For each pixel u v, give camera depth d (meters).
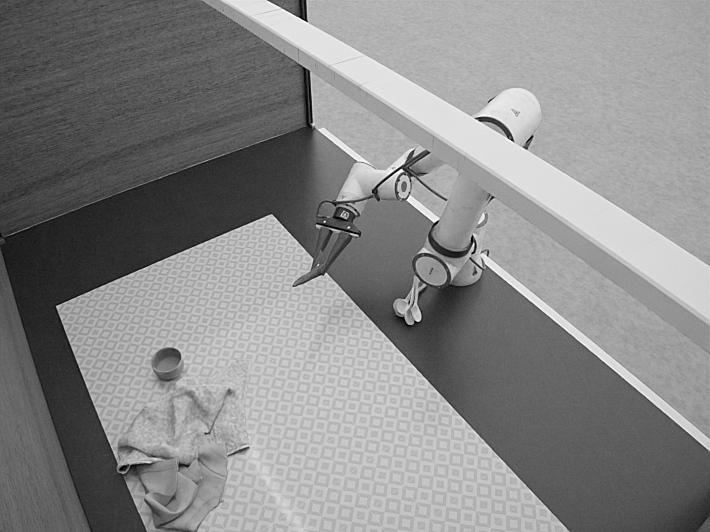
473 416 1.272
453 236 1.302
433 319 1.484
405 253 1.670
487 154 0.313
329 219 1.455
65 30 1.461
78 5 1.442
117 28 1.547
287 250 1.672
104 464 1.170
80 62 1.541
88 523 1.076
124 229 1.742
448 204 1.266
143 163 1.874
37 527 0.758
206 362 1.371
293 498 1.126
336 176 1.957
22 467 0.836
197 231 1.736
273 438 1.224
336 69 0.393
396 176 1.383
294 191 1.891
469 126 0.336
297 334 1.440
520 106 1.076
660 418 1.264
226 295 1.536
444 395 1.313
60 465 1.098
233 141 2.047
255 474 1.162
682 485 1.142
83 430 1.228
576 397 1.308
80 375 1.337
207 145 1.988
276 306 1.509
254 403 1.289
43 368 1.349
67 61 1.517
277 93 2.033
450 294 1.550
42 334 1.428
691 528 1.073
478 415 1.274
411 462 1.187
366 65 0.398
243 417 1.248
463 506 1.116
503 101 1.080
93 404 1.279
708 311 0.228
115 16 1.522
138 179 1.900
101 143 1.735
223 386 1.264
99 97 1.640
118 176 1.845
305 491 1.137
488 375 1.355
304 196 1.870
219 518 1.092
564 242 0.277
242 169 1.985
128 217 1.786
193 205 1.832
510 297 1.544
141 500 1.113
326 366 1.368
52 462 1.045
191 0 1.628
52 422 1.232
